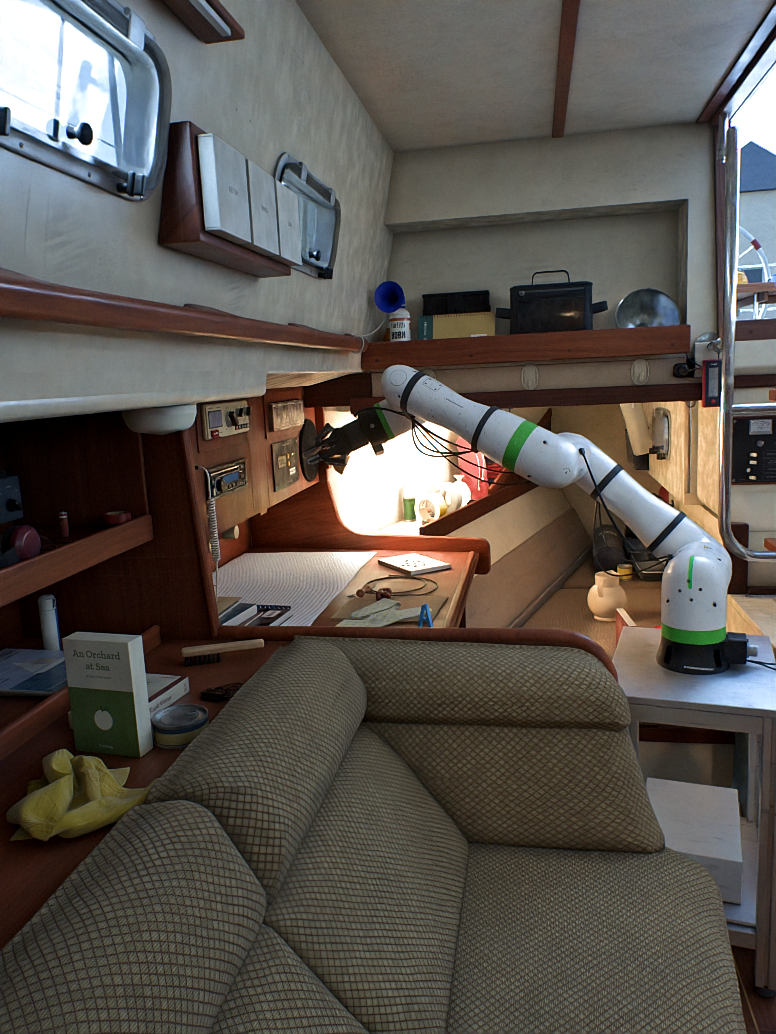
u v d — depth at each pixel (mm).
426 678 1509
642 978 1163
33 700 1423
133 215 994
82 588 1744
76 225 881
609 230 2468
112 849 871
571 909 1320
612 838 1454
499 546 3201
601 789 1460
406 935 1140
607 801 1457
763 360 2271
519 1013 1108
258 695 1263
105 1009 671
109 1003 677
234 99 1223
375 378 2506
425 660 1539
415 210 2396
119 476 1649
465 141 2296
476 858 1465
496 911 1321
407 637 1630
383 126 2121
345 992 1000
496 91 1897
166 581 1705
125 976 706
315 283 1821
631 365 2364
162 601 1715
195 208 1047
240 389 1463
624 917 1294
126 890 793
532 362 2414
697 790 1971
